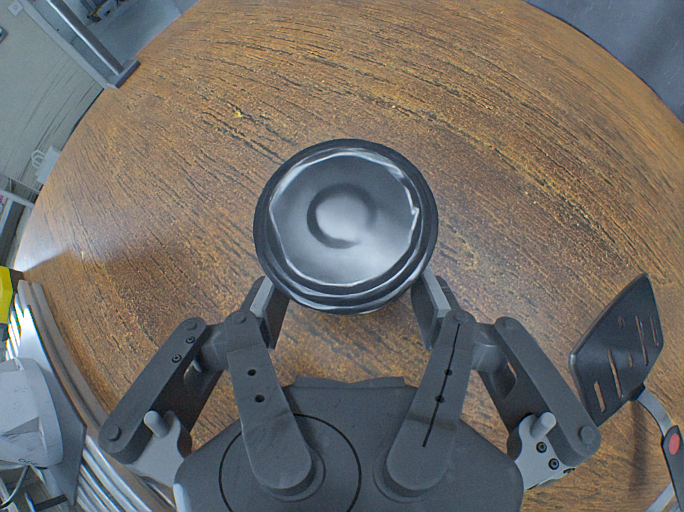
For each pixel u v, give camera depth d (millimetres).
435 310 95
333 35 236
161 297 190
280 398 57
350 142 99
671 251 134
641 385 114
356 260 88
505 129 186
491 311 158
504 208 172
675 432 59
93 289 204
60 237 234
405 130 195
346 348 165
